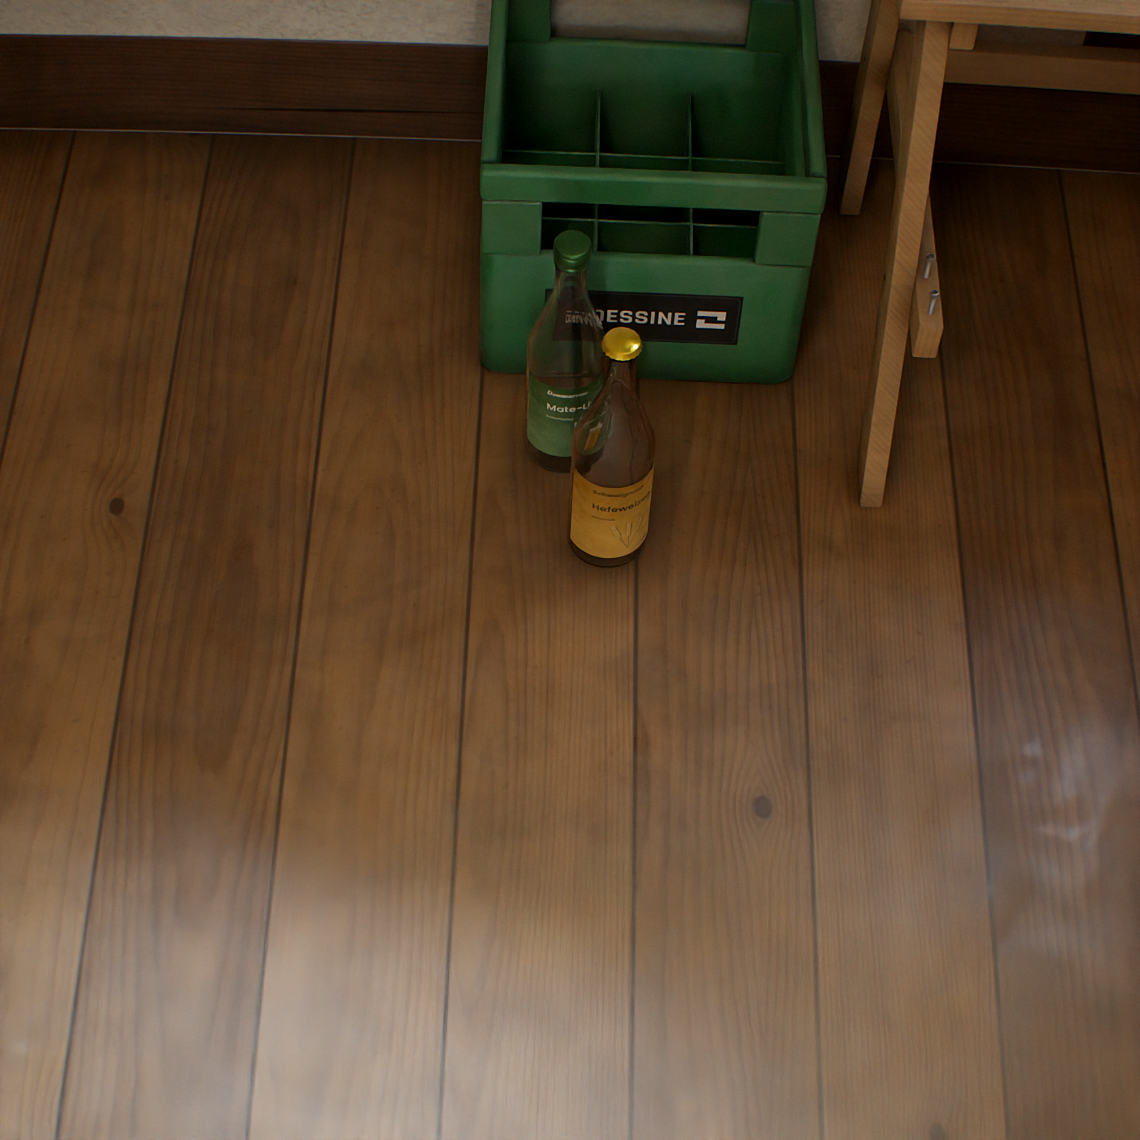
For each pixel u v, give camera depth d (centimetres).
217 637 187.1
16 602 188.3
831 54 211.2
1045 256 215.7
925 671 187.6
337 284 210.1
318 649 186.8
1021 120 217.2
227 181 217.5
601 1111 164.3
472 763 181.1
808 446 201.0
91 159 218.7
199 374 203.3
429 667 186.2
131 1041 166.0
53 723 181.7
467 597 190.3
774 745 183.0
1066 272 214.6
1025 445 202.0
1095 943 173.5
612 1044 167.5
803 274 192.8
